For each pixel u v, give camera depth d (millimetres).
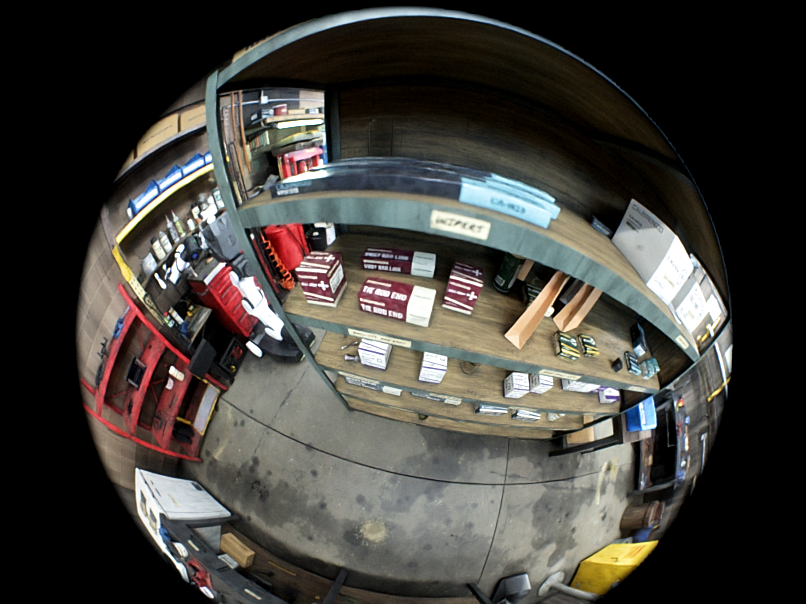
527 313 432
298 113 1100
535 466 1269
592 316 615
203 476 918
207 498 735
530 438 1323
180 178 426
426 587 659
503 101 253
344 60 111
